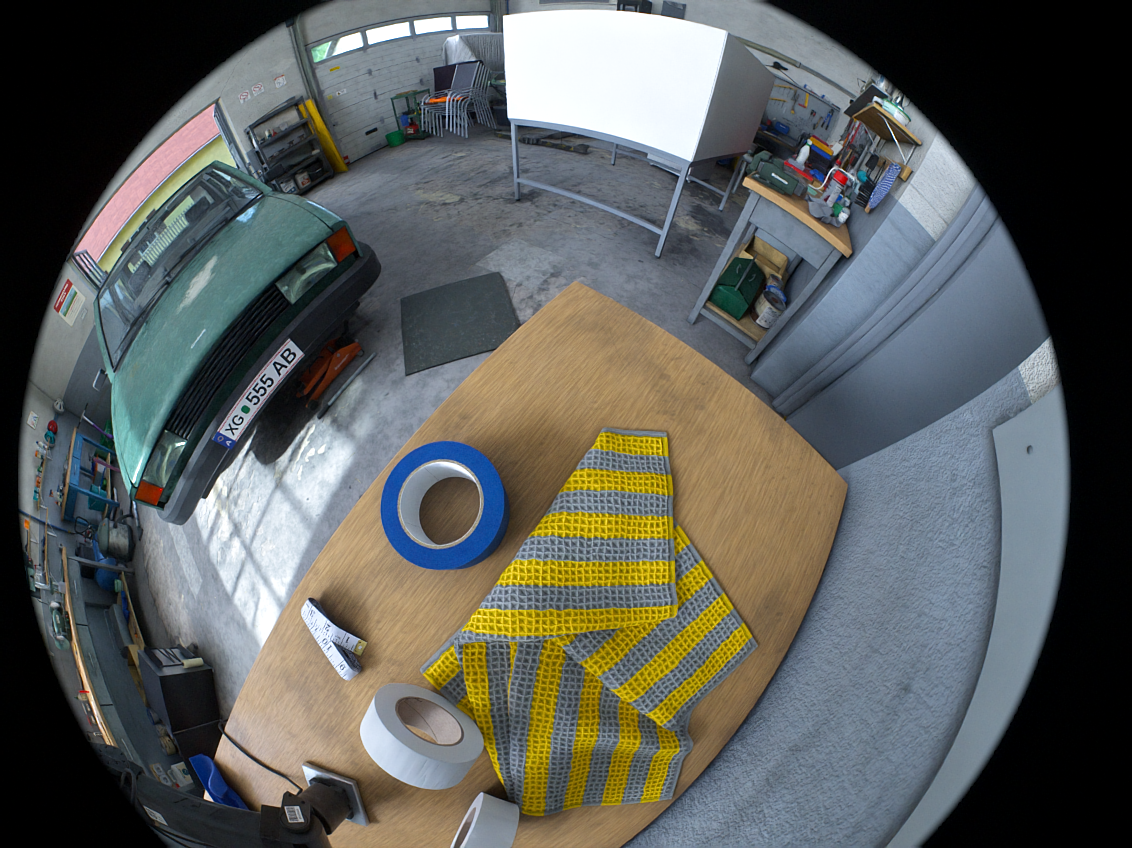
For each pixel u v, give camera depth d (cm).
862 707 13.1
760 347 130.4
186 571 108.0
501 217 180.1
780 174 57.4
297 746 22.8
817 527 31.4
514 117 114.7
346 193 217.1
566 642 26.3
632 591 28.8
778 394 135.9
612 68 60.5
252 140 104.6
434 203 191.1
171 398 57.5
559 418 34.8
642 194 198.0
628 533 30.2
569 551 28.8
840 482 33.1
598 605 27.6
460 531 31.3
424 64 161.4
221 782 14.8
